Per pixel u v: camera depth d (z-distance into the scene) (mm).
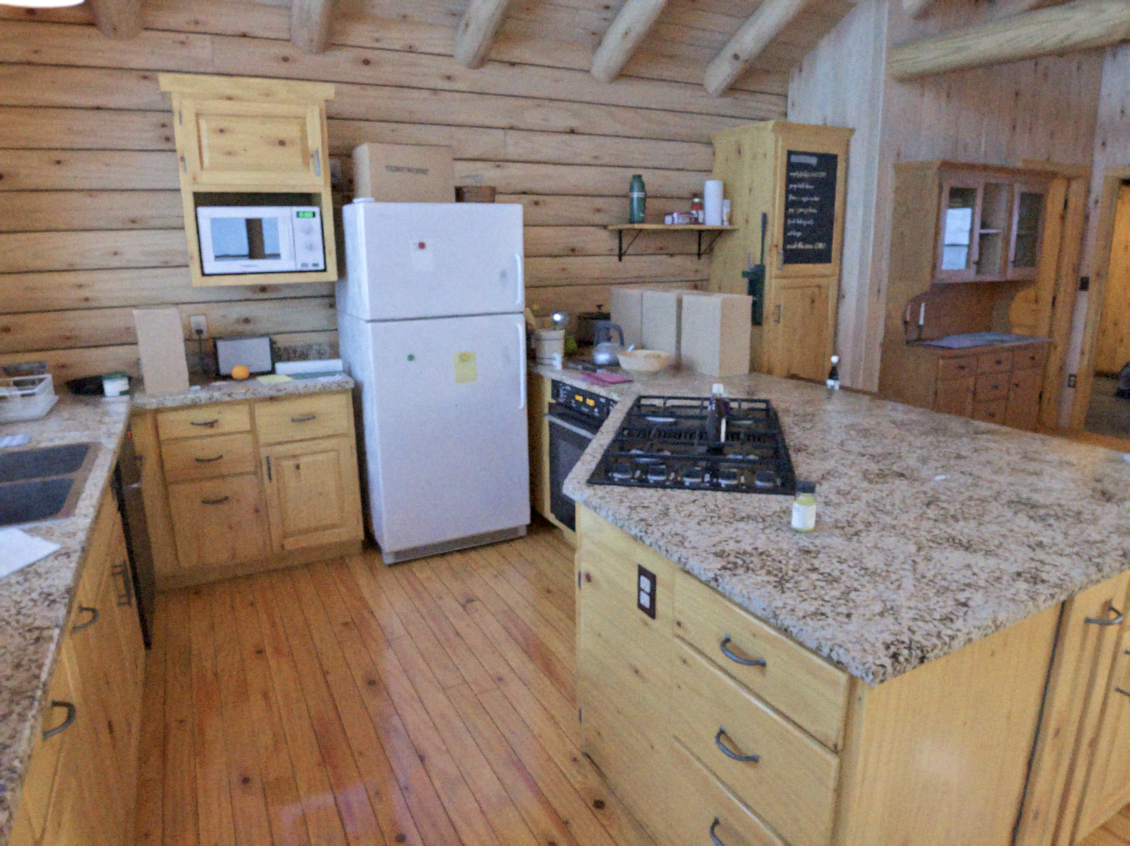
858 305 4621
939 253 4298
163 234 3368
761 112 4851
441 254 3226
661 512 1641
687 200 4729
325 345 3799
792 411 2603
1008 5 4421
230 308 3574
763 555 1408
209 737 2246
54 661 1081
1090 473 1866
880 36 4208
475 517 3581
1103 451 2062
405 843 1841
